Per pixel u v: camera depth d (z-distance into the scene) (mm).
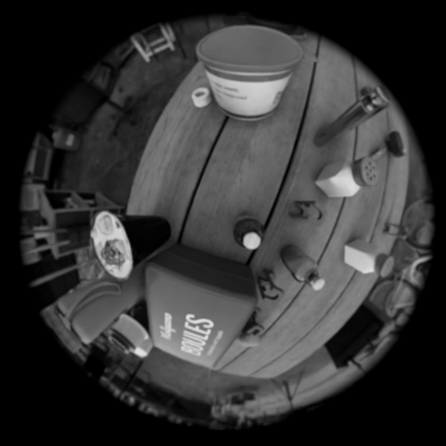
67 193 641
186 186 210
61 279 523
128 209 566
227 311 130
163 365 1581
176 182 211
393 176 144
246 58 68
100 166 1039
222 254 218
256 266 214
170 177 211
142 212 228
